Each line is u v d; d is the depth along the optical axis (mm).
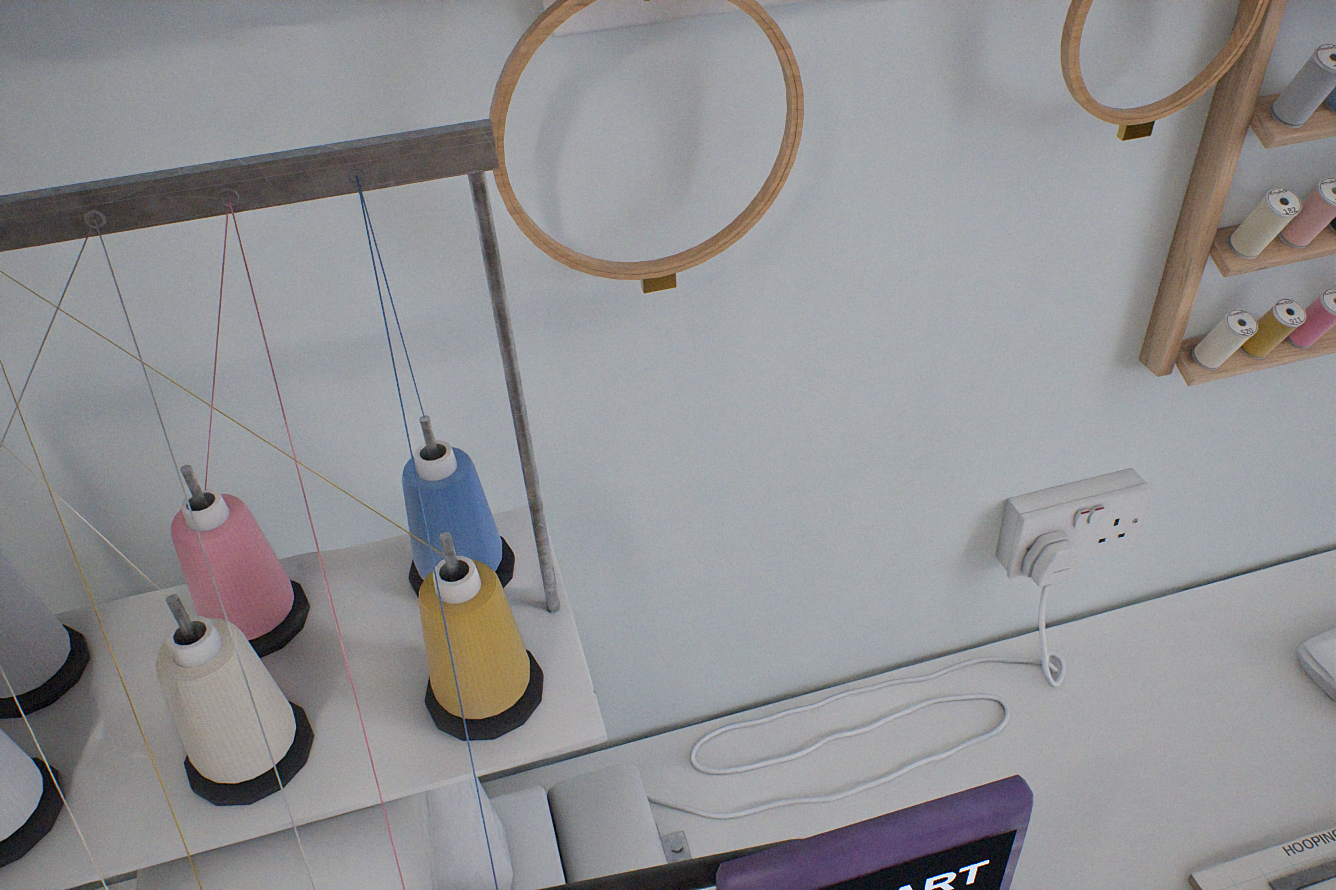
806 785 1053
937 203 812
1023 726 1094
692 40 681
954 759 1068
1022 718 1101
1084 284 906
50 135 609
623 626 1008
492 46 648
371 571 688
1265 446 1120
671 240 766
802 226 790
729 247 784
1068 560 1038
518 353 788
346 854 563
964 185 809
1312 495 1202
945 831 510
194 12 592
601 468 880
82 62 591
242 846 567
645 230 755
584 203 729
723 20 679
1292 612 1192
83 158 622
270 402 755
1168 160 850
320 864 557
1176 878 963
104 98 605
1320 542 1268
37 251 647
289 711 575
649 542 949
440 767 574
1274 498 1184
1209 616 1193
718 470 919
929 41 728
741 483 936
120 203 433
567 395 824
